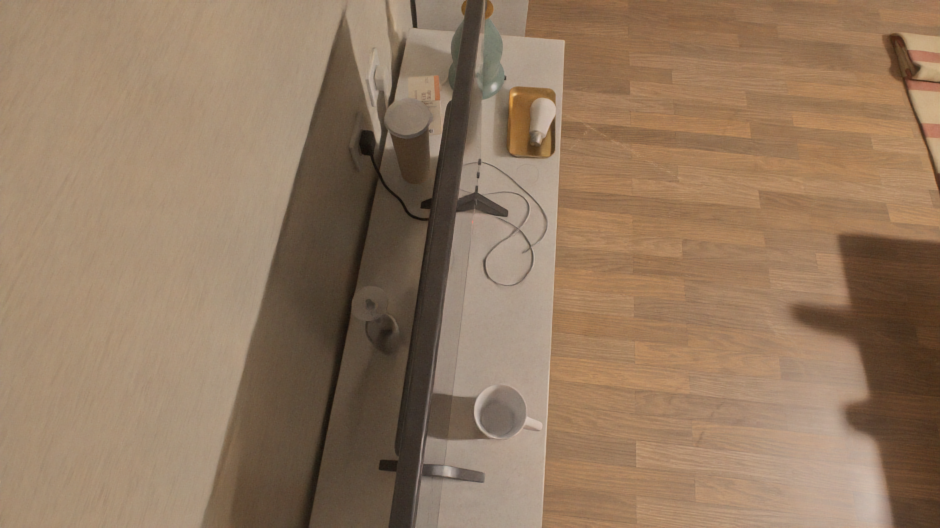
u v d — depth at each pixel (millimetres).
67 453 385
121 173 414
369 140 1053
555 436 1423
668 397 1460
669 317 1550
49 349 360
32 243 339
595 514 1347
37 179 338
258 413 719
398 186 1208
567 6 2044
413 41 1380
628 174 1742
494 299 1100
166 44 452
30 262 339
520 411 943
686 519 1340
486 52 1187
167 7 449
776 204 1695
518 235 1157
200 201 530
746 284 1588
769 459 1394
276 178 706
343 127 977
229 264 602
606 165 1757
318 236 898
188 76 489
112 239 411
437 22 1504
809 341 1517
